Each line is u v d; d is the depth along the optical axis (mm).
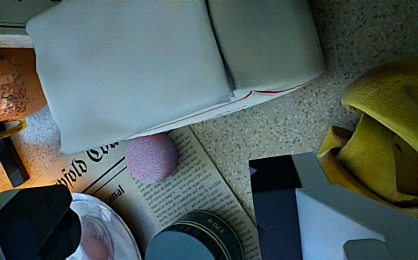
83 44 181
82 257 501
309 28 270
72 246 92
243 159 371
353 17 303
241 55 163
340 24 309
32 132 508
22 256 80
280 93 206
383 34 296
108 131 185
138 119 176
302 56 235
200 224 366
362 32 302
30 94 417
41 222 80
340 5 306
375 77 246
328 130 314
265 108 351
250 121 360
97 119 188
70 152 200
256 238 378
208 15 155
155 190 426
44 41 195
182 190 409
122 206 454
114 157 445
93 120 189
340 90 318
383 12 293
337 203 62
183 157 401
